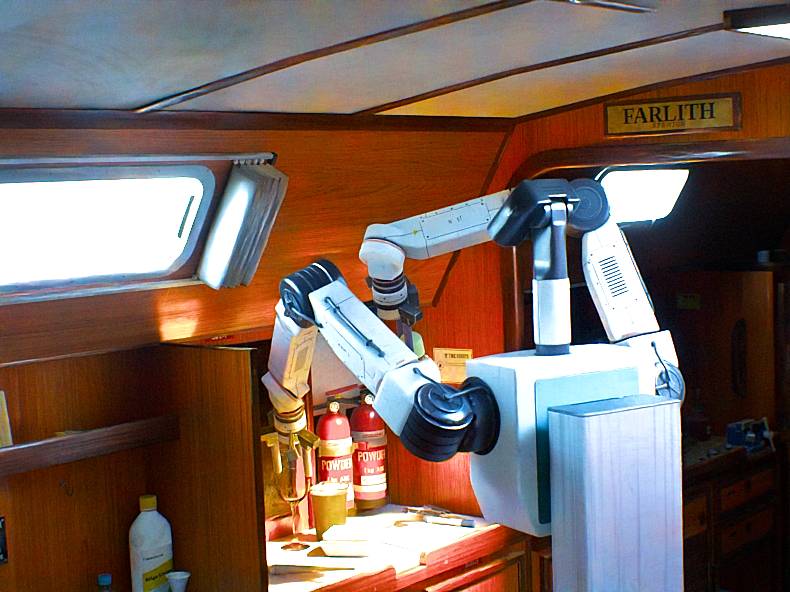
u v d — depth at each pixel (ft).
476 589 10.139
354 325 7.983
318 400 11.016
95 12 5.224
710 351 14.638
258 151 8.588
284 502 10.915
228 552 8.670
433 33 6.599
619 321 8.457
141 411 9.116
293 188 9.039
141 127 7.733
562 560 7.498
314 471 10.779
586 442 7.277
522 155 10.447
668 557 7.614
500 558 10.400
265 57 6.711
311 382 10.743
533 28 6.787
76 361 8.700
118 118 7.571
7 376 8.301
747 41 8.094
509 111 10.076
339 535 9.938
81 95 6.980
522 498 7.560
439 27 6.455
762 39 8.079
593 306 15.481
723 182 13.944
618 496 7.407
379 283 8.743
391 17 6.063
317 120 8.805
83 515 8.751
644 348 8.385
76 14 5.217
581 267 12.689
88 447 8.315
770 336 14.178
